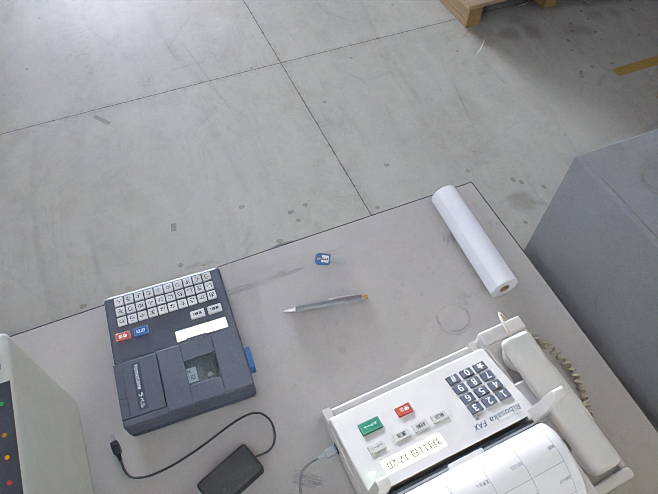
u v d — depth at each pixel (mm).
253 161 2020
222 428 785
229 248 1803
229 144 2066
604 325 878
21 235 1816
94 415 791
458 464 667
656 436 789
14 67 2294
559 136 2124
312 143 2077
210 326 823
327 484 745
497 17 2557
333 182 1970
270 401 808
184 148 2050
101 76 2271
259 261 944
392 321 885
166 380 767
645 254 753
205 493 710
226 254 1790
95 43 2393
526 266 949
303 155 2041
